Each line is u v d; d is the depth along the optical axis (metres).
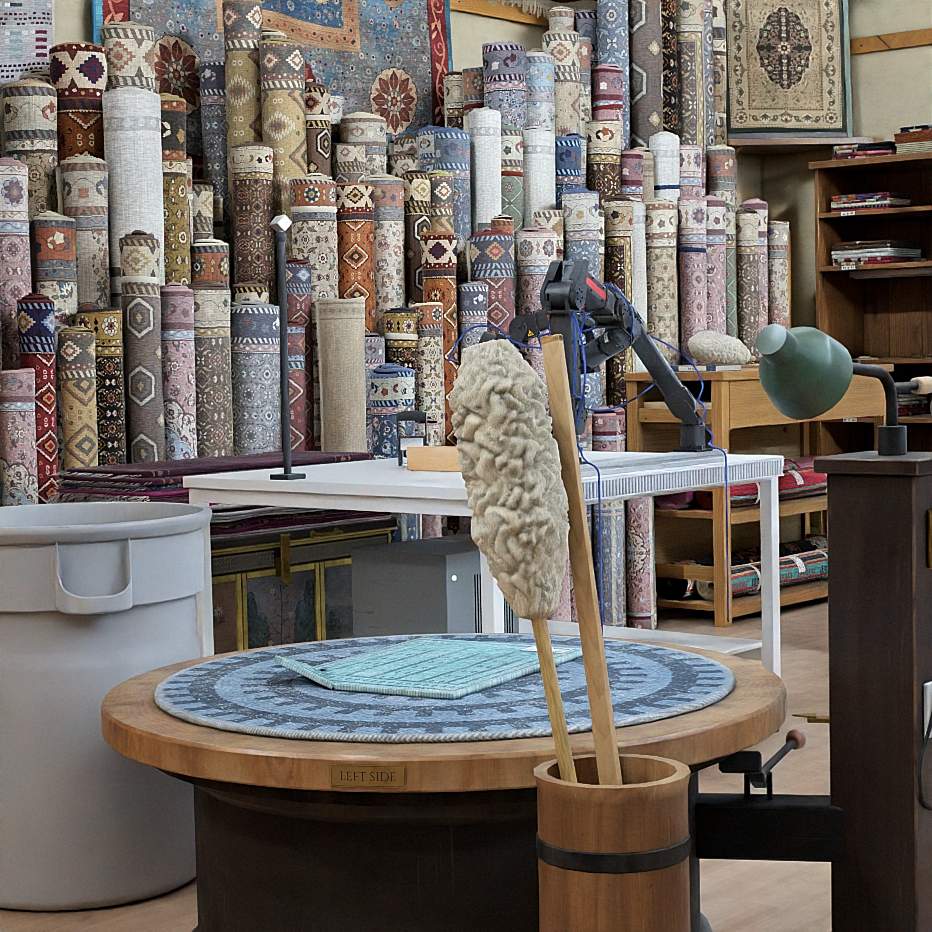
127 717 2.879
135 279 5.413
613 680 3.039
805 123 8.808
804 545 7.567
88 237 5.505
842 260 8.576
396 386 5.595
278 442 5.831
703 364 7.350
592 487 4.194
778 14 8.809
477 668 3.121
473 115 6.644
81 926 3.369
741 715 2.788
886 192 8.419
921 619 2.881
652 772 2.327
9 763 3.431
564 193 6.793
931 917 2.930
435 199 6.456
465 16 7.584
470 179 6.690
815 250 8.607
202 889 2.983
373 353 5.999
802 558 7.277
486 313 6.349
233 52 6.232
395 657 3.245
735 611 6.746
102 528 3.385
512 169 6.772
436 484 4.130
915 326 8.761
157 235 5.636
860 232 8.883
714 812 3.002
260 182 6.070
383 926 2.725
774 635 4.877
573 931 2.209
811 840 2.977
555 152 6.998
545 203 6.888
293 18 6.795
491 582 3.997
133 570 3.439
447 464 4.535
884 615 2.898
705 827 3.006
